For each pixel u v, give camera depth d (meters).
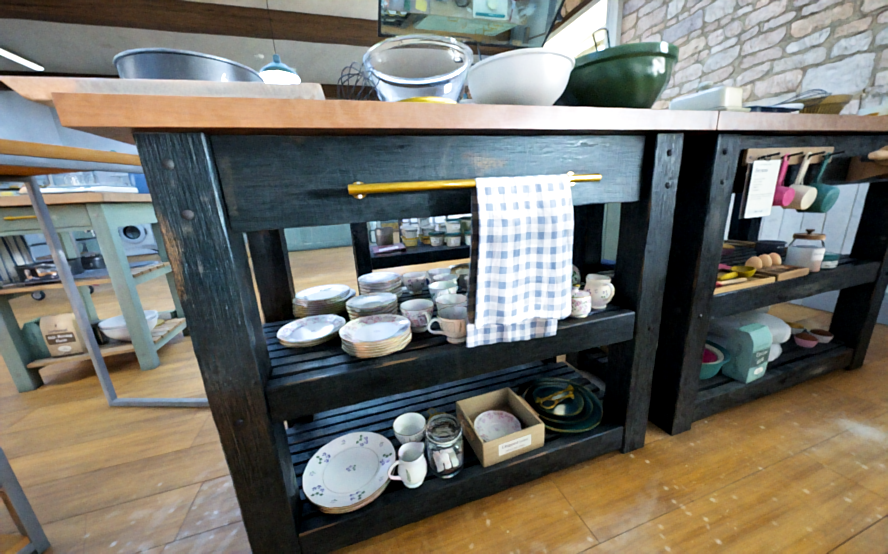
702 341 0.944
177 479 0.955
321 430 0.984
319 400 0.621
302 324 0.827
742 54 2.124
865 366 1.310
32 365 1.486
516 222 0.587
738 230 1.584
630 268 0.836
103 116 0.407
